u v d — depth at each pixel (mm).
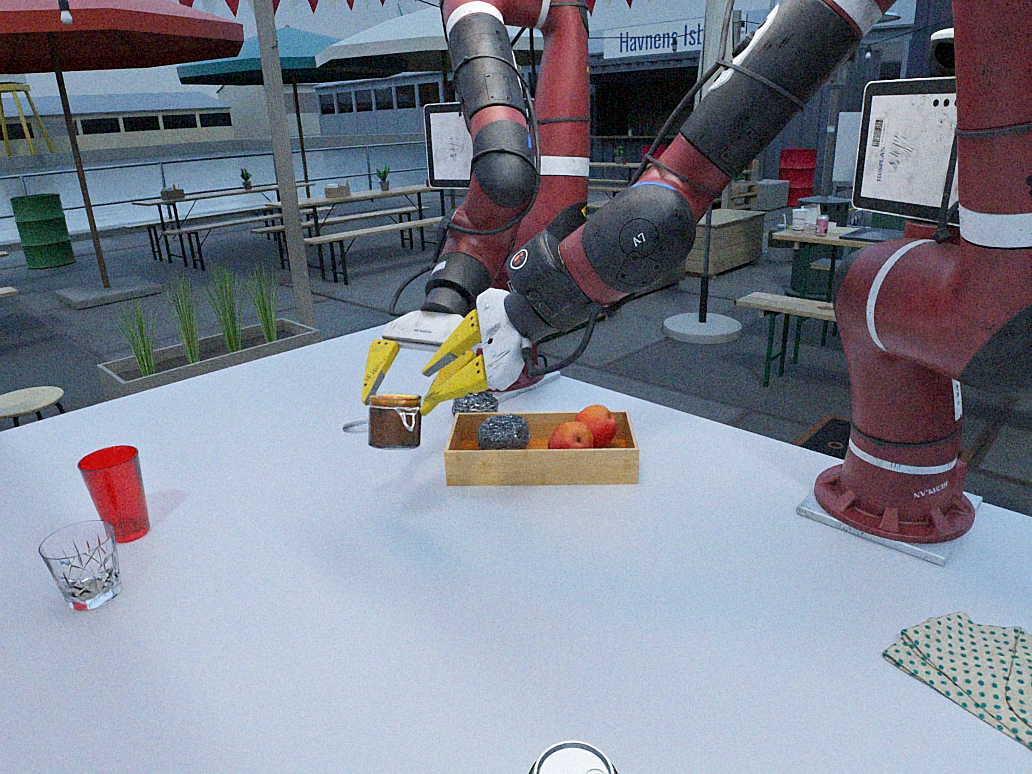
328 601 823
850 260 803
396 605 812
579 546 912
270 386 1520
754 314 5171
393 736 634
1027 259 569
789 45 669
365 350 1736
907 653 691
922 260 709
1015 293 588
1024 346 607
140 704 675
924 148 789
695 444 1178
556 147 1133
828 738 610
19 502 1067
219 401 1447
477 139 894
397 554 910
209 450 1225
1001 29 503
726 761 594
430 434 1256
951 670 660
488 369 737
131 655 742
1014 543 869
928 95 771
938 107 761
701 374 4028
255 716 660
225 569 889
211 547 937
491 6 996
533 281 681
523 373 1450
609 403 1360
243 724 651
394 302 970
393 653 737
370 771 599
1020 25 495
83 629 783
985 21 507
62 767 604
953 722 616
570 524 962
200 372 3187
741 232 6463
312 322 3879
